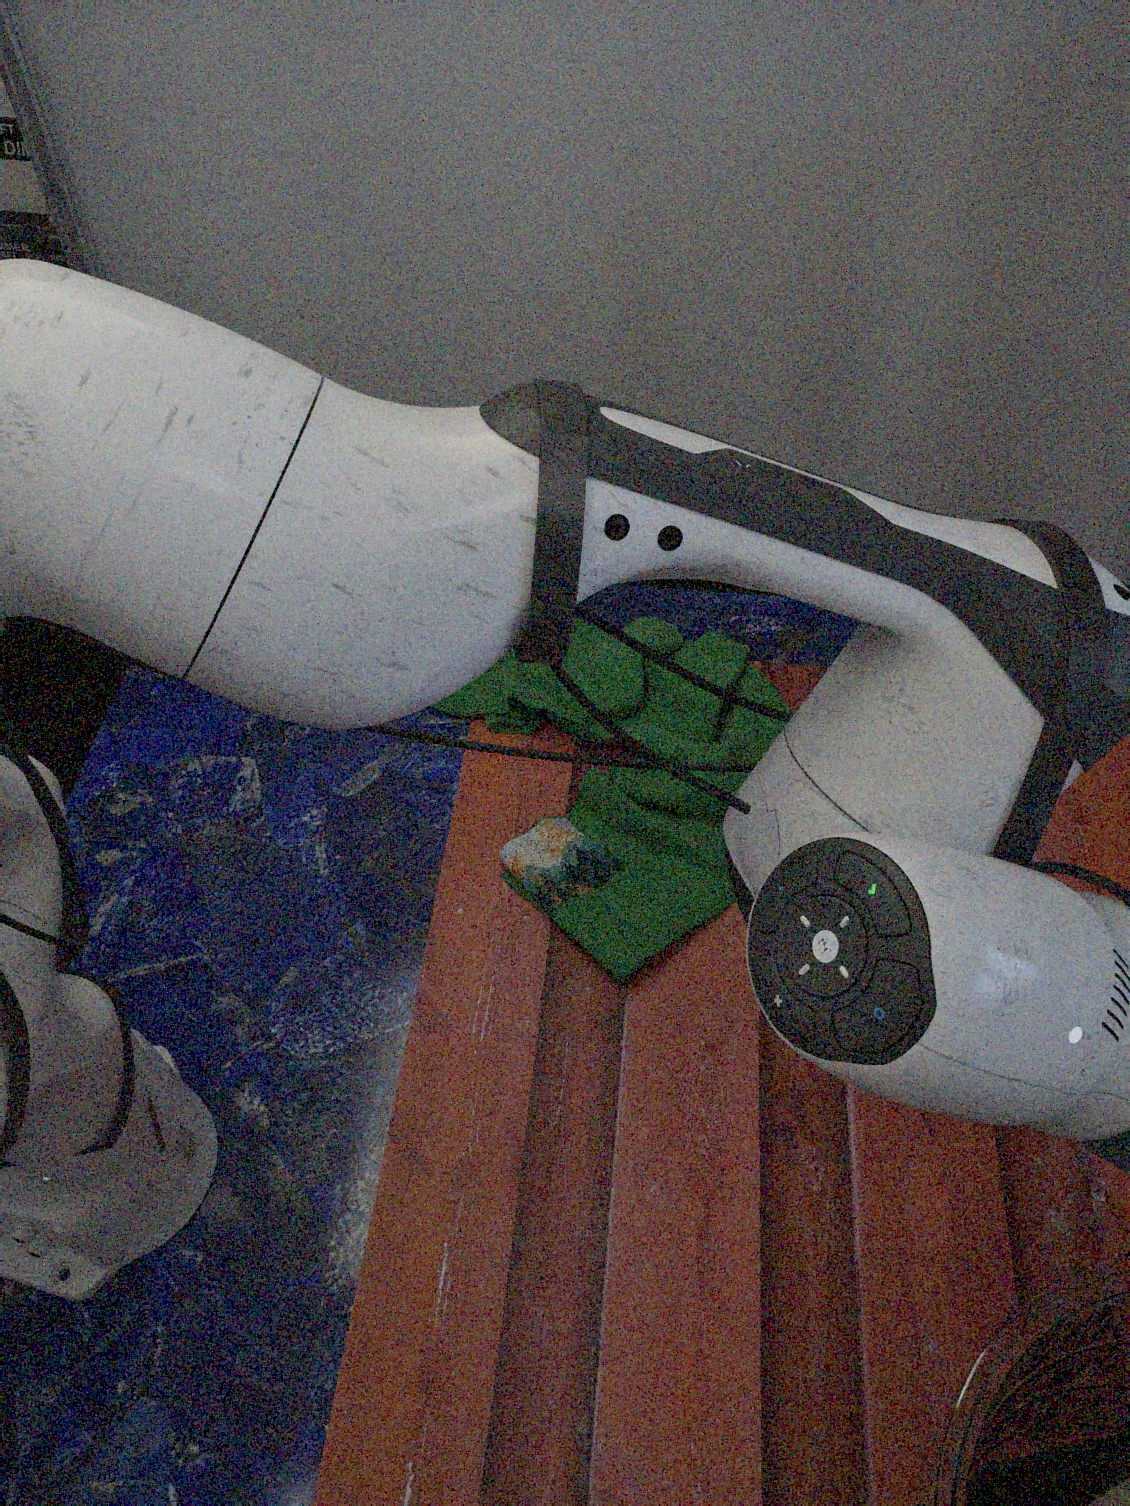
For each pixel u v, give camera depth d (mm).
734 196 999
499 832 1124
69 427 339
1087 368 1086
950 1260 885
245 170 1031
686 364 1128
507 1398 831
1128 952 407
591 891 1065
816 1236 896
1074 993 376
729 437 1183
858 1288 874
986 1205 910
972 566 405
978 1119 398
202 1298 873
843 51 911
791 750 463
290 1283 879
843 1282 876
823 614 1301
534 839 1088
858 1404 828
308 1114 957
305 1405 830
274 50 957
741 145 967
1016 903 378
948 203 982
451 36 928
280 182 1038
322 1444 816
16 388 337
